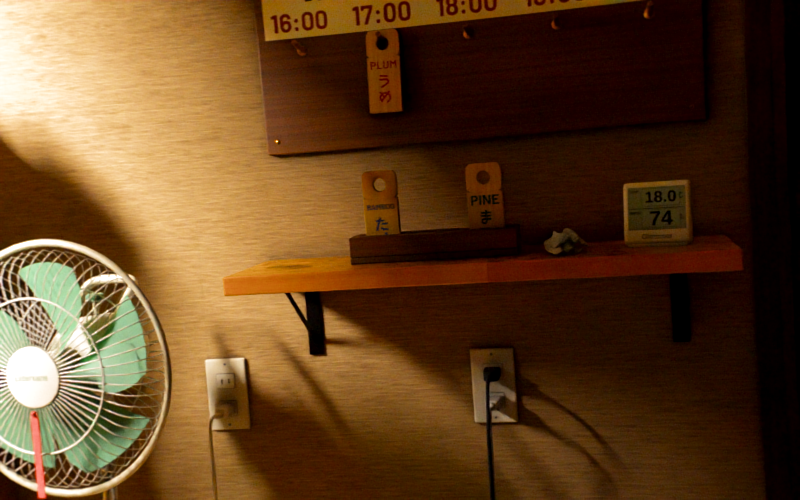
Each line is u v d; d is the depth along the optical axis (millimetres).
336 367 1698
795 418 1557
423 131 1610
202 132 1698
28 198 1772
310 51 1631
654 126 1557
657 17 1524
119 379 1423
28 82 1748
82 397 1470
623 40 1536
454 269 1427
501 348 1634
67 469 1813
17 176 1771
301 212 1680
